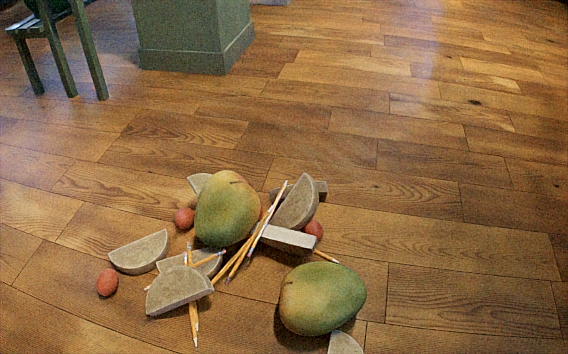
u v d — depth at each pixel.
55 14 1.144
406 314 0.638
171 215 0.828
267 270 0.719
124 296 0.663
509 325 0.601
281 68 1.380
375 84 1.288
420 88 1.272
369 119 1.119
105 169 0.949
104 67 1.440
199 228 0.689
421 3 2.102
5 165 0.961
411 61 1.443
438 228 0.793
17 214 0.814
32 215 0.814
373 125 1.095
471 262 0.719
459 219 0.811
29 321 0.600
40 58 1.575
